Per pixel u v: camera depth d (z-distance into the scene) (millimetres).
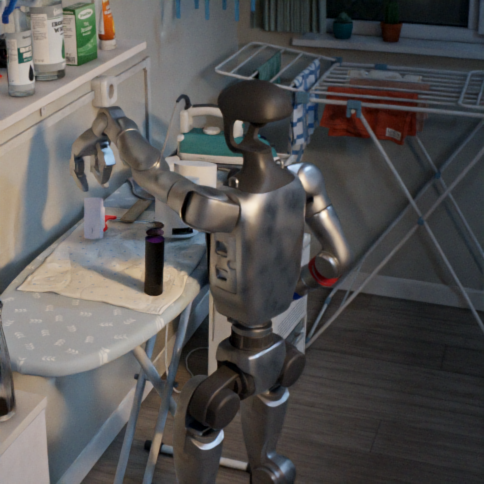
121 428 3184
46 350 1813
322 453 2966
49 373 1775
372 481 2814
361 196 3778
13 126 2301
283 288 1999
